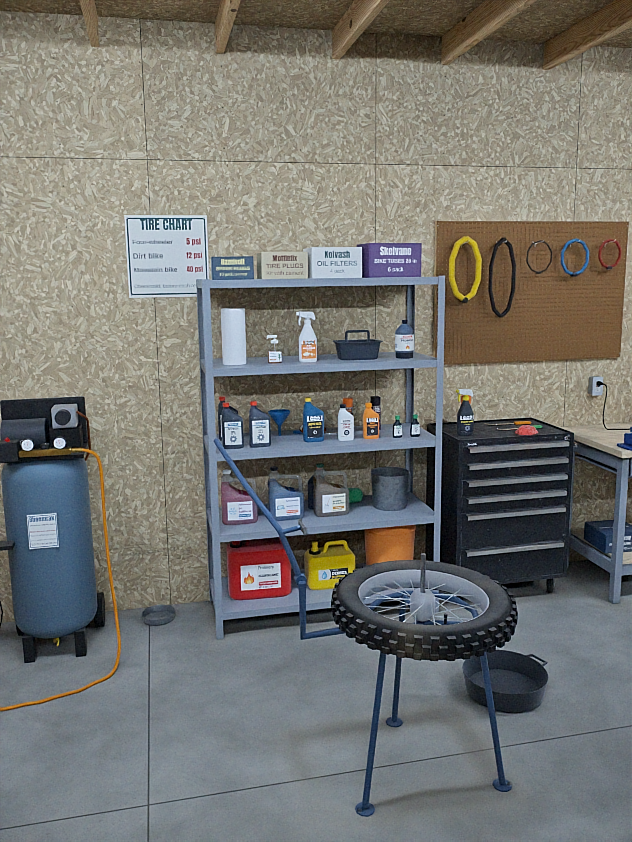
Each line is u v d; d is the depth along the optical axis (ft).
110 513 12.912
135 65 11.721
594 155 13.715
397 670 9.474
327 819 8.069
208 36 11.882
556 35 12.716
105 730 9.722
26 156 11.608
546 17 11.817
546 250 13.753
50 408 11.693
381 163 12.865
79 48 11.501
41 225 11.835
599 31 11.530
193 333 12.673
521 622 12.570
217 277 11.304
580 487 14.932
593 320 14.230
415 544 14.338
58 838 7.850
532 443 12.751
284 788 8.568
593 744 9.287
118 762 9.073
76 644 11.582
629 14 10.807
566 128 13.500
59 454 10.924
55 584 11.219
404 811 8.172
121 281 12.259
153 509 13.068
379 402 13.013
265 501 13.503
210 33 11.880
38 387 12.269
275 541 12.919
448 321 13.575
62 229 11.915
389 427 13.407
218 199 12.368
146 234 12.203
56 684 10.848
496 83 13.062
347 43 11.554
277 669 11.175
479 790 8.488
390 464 13.920
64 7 11.083
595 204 13.896
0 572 12.674
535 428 13.479
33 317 12.056
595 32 11.633
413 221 13.177
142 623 12.735
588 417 14.683
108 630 12.498
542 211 13.686
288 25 12.016
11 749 9.355
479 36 11.308
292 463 13.487
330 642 11.977
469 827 7.922
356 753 9.179
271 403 13.198
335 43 12.119
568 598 13.472
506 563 13.115
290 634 12.265
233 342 11.708
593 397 14.627
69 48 11.471
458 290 13.511
